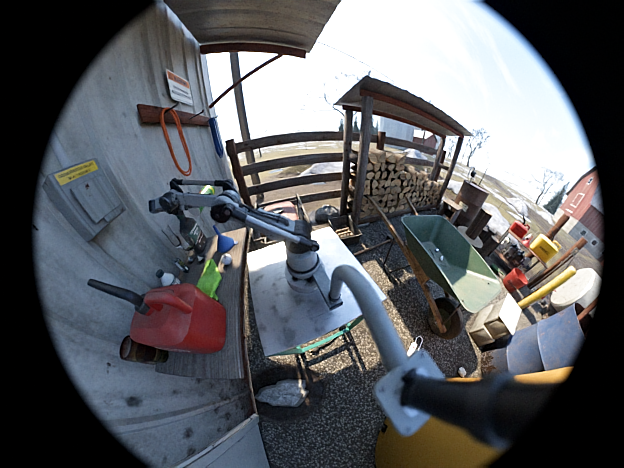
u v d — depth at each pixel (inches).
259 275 19.27
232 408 12.83
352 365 28.41
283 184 68.29
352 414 17.38
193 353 8.55
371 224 76.98
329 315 14.83
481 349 19.55
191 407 6.39
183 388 7.67
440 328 25.98
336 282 9.37
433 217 40.17
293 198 75.75
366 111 34.81
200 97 23.14
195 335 7.16
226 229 45.69
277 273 19.59
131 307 6.73
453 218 67.80
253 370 26.58
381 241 66.19
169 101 11.92
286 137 52.62
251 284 18.05
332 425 15.38
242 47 17.14
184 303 7.38
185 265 17.27
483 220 34.97
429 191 76.59
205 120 27.30
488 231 48.29
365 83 26.18
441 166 74.75
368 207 70.21
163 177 15.84
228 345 10.64
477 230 38.78
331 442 11.51
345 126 50.24
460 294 20.62
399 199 72.40
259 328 13.41
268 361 29.31
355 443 10.69
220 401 11.63
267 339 12.49
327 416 17.47
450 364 20.98
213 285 15.59
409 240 37.41
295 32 14.93
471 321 28.65
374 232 71.58
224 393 14.14
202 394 9.81
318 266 16.00
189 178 25.01
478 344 21.09
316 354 31.60
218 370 8.27
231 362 9.27
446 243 36.62
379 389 2.42
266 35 14.93
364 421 15.35
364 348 31.92
